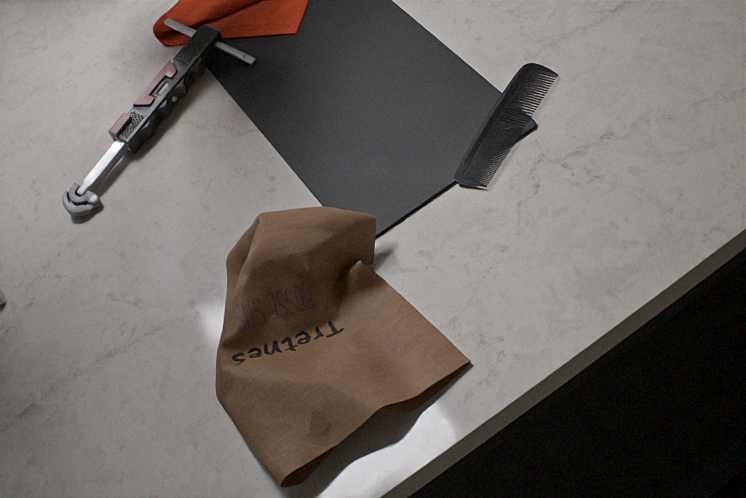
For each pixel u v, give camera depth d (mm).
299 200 1158
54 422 1076
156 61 1389
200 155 1251
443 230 1073
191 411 1033
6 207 1306
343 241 1045
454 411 946
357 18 1309
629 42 1151
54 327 1157
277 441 945
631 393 1741
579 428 1733
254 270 1008
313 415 949
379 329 1014
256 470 971
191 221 1190
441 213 1087
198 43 1320
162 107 1286
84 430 1058
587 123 1100
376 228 1096
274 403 959
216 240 1160
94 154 1313
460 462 972
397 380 965
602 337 948
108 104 1366
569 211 1039
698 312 1792
